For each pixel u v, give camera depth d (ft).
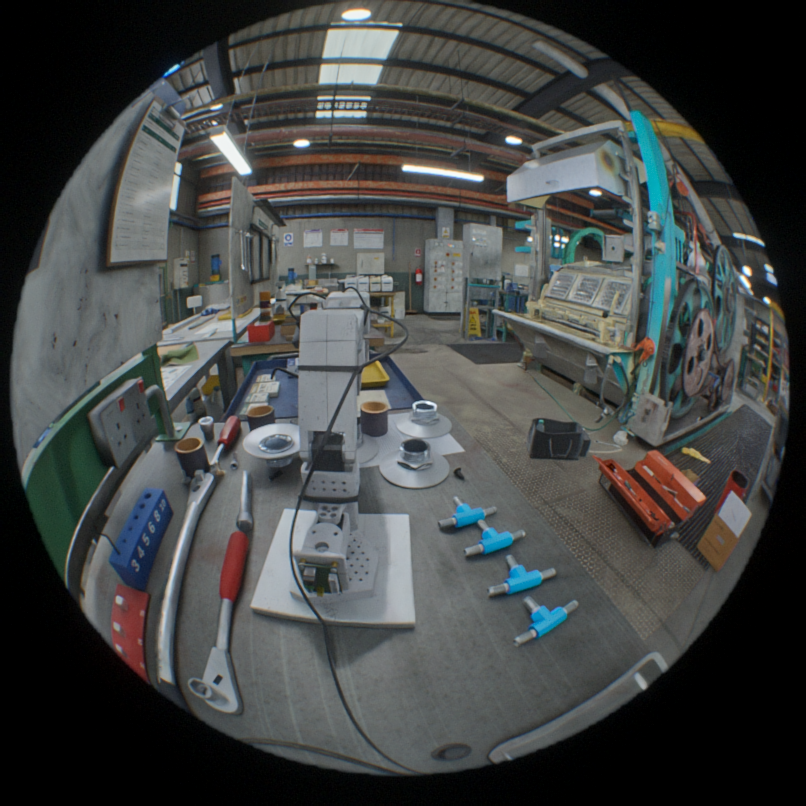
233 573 0.880
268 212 5.625
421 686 0.602
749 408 8.612
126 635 0.421
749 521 2.663
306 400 0.961
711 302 6.150
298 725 0.403
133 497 1.199
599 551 3.995
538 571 0.954
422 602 0.921
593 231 11.248
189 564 0.931
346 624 0.806
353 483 0.979
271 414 1.916
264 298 5.302
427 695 0.568
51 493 0.482
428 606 0.904
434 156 20.245
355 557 1.011
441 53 8.704
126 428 1.134
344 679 0.616
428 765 0.245
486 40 6.829
